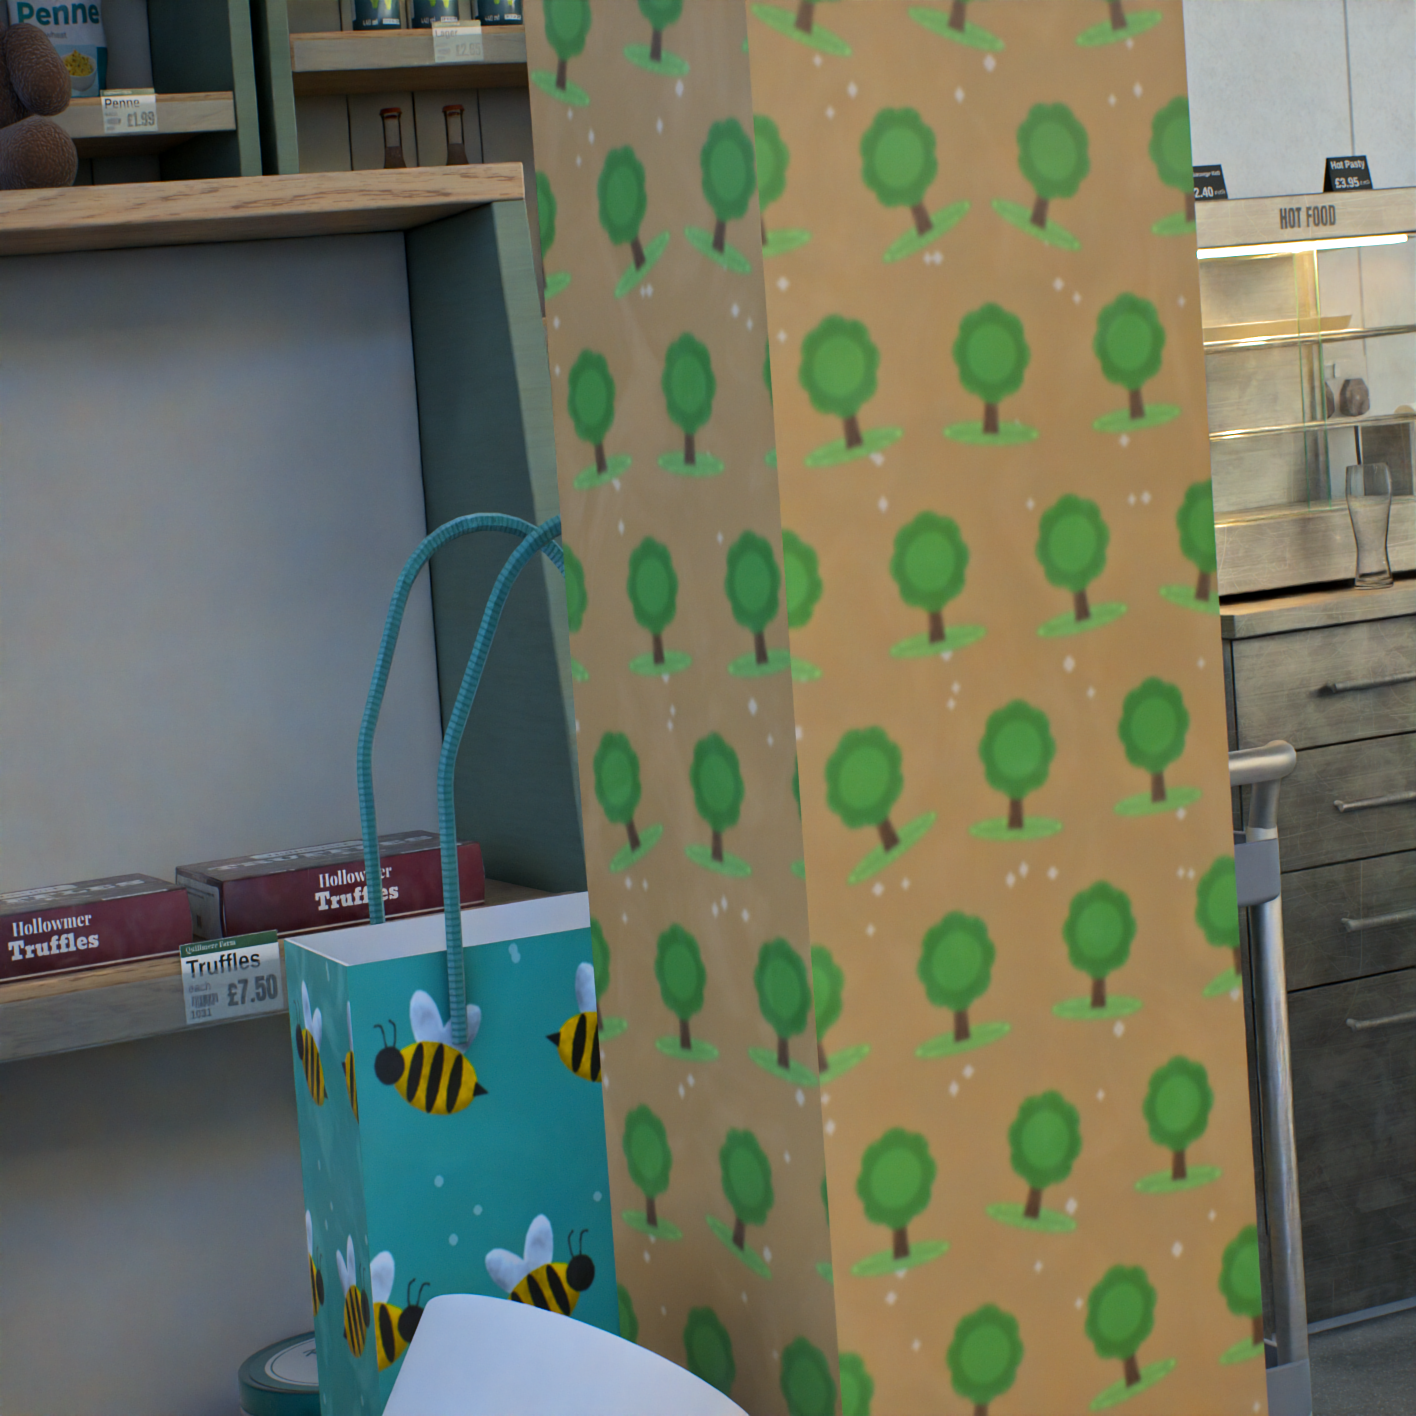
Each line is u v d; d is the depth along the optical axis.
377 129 4.503
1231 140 5.159
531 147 4.607
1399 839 4.590
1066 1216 0.686
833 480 0.649
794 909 0.651
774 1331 0.672
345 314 2.457
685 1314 0.703
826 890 0.649
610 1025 0.719
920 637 0.662
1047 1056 0.683
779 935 0.656
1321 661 4.522
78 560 2.370
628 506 0.691
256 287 2.425
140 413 2.388
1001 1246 0.676
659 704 0.688
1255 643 4.471
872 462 0.655
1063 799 0.684
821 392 0.647
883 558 0.656
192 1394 2.425
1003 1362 0.677
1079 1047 0.688
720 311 0.653
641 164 0.674
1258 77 5.179
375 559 2.473
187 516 2.406
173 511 2.401
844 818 0.652
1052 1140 0.684
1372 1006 4.576
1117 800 0.693
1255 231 4.617
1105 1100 0.692
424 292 2.452
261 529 2.432
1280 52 5.197
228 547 2.421
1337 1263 4.640
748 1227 0.677
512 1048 0.809
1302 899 4.517
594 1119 0.819
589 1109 0.818
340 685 2.463
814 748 0.647
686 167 0.659
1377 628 4.563
